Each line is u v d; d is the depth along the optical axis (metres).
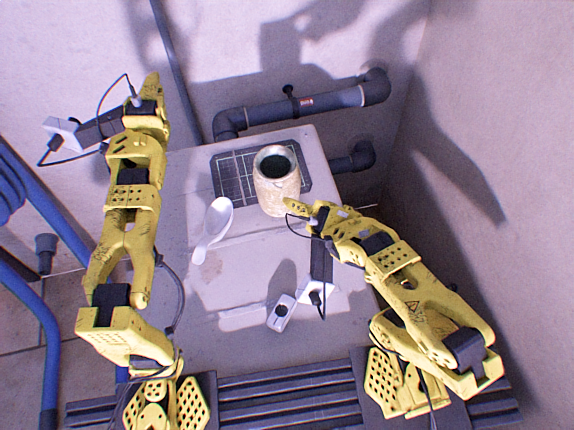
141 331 0.423
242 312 0.690
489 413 0.583
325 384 0.608
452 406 0.578
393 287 0.448
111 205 0.459
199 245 0.694
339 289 0.705
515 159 0.854
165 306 0.701
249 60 1.064
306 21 1.011
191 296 0.708
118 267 1.688
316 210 0.561
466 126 1.004
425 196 1.313
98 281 0.428
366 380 0.583
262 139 0.878
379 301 1.586
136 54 0.980
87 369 1.490
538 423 0.972
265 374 0.612
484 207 1.002
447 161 1.130
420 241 1.429
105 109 1.086
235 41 1.011
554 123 0.732
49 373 1.444
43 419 1.365
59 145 0.483
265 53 1.058
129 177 0.481
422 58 1.145
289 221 0.776
